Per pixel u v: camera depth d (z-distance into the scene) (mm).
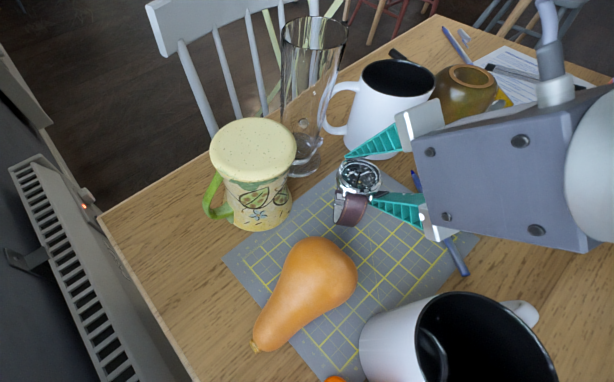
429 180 168
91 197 621
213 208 301
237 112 612
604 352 240
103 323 382
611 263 282
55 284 479
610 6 2080
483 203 141
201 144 1416
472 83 327
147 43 1984
